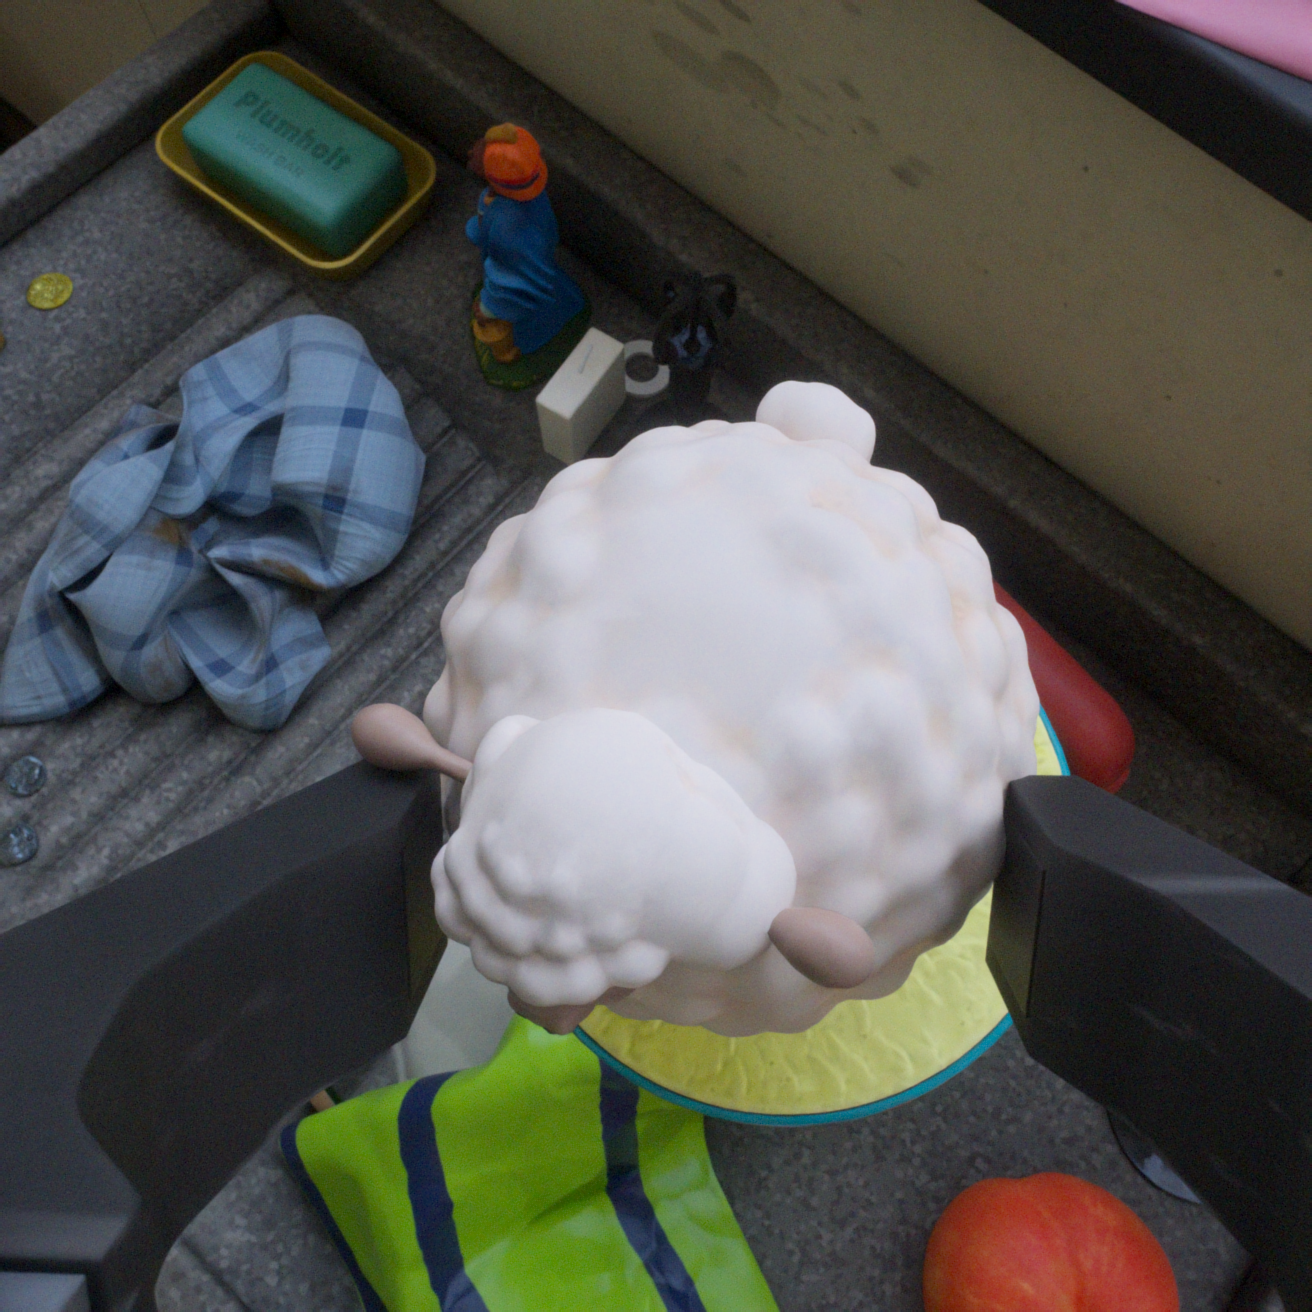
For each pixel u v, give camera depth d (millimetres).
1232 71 280
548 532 128
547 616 122
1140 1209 428
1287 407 359
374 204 532
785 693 114
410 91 540
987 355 441
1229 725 462
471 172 437
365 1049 117
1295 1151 88
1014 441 461
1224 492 407
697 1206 421
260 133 525
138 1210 63
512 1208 388
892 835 119
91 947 90
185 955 91
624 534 124
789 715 113
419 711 479
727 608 116
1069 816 121
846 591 118
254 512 481
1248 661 435
